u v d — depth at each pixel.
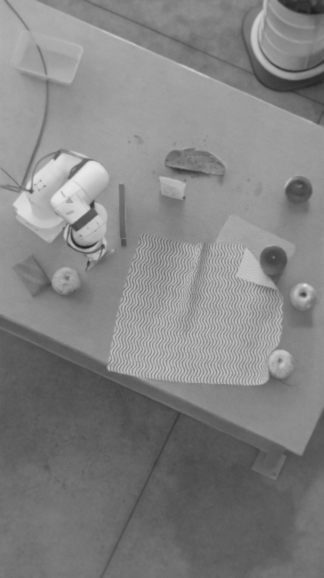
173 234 4.260
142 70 4.376
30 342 4.815
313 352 4.179
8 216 4.273
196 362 4.172
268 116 4.342
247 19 5.343
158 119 4.341
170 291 4.220
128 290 4.220
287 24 4.896
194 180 4.297
